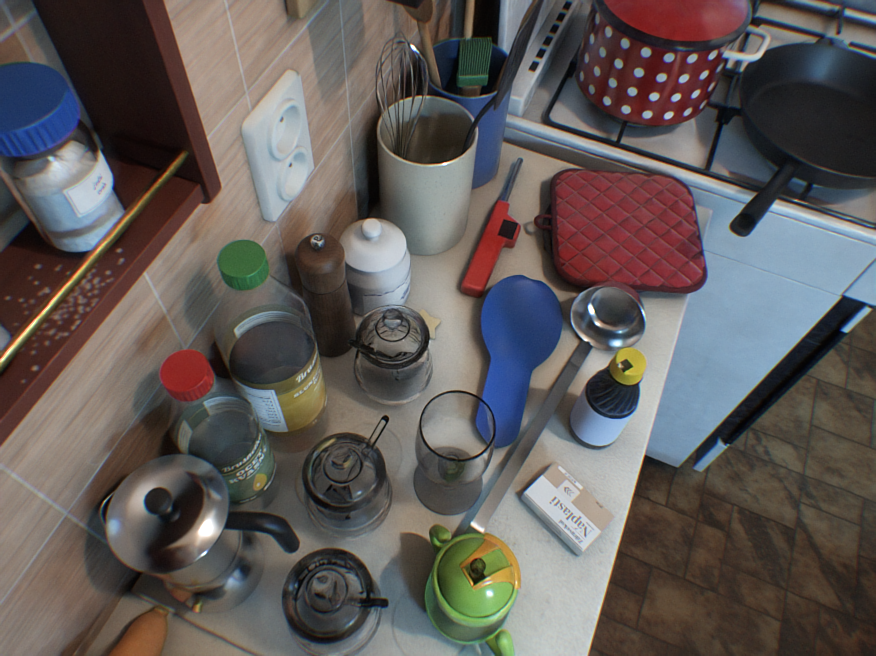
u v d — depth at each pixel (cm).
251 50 51.8
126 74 34.5
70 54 35.1
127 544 49.4
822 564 152.3
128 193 39.2
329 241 66.2
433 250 85.7
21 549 47.6
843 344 182.9
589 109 101.1
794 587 149.5
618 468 72.7
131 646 58.5
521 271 85.9
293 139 60.3
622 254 84.1
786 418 170.8
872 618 146.7
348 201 82.0
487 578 54.1
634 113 92.5
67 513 51.2
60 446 47.6
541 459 72.9
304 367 59.2
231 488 61.1
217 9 46.4
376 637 63.3
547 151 98.8
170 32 32.2
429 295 83.5
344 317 73.2
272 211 62.3
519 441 73.9
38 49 34.4
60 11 32.8
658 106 90.9
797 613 146.7
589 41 91.7
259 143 55.8
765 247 96.5
